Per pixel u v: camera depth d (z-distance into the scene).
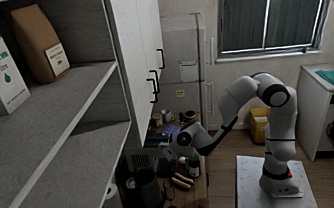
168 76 2.046
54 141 0.425
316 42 2.692
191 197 1.410
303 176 1.433
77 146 0.795
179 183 1.466
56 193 0.635
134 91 0.902
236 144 3.066
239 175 1.483
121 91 0.830
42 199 0.624
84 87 0.612
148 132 1.611
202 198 1.396
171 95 2.142
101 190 0.624
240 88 1.026
